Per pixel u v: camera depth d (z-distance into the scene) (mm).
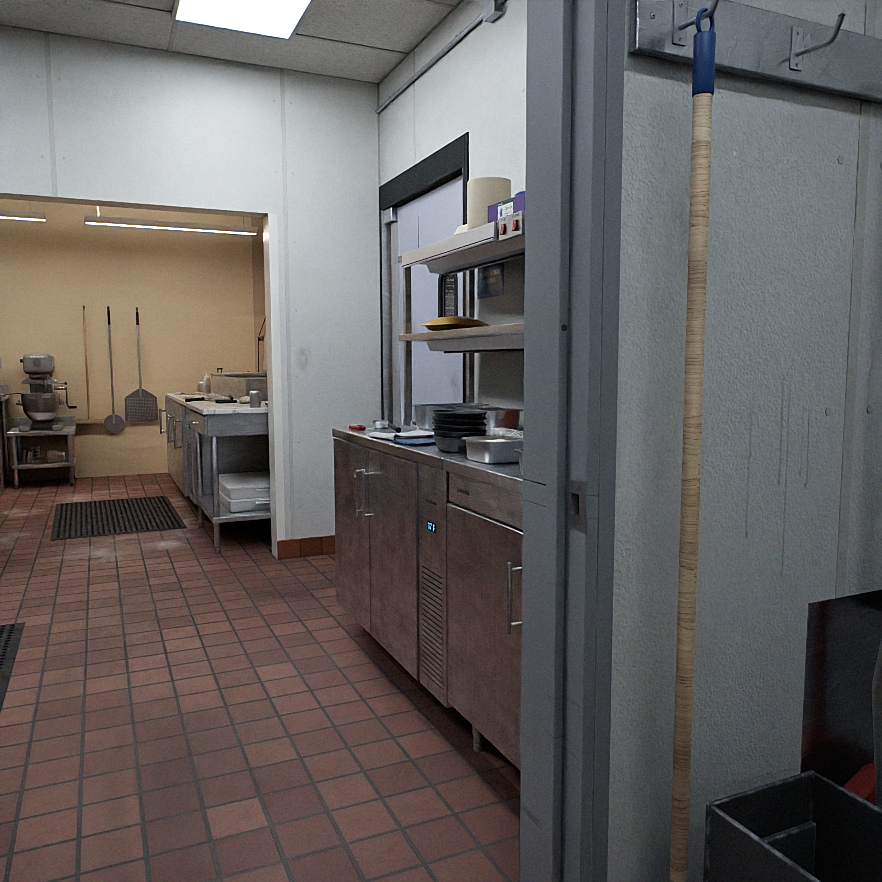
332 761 2291
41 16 3721
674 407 1108
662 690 1149
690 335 1016
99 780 2191
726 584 1183
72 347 7895
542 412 1143
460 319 3209
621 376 1063
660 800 1168
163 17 3736
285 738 2432
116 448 8160
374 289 4745
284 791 2131
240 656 3115
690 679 1062
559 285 1058
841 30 1149
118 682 2865
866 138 1215
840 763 1331
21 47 3856
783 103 1140
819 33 1131
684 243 1087
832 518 1269
